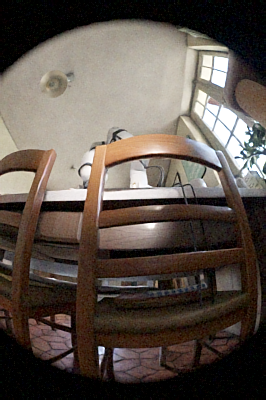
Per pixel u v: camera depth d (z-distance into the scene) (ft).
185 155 1.077
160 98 4.811
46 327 2.093
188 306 0.786
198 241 1.189
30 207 0.921
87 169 1.740
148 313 0.717
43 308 0.791
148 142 1.126
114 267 0.749
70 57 2.899
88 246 0.806
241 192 1.232
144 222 0.870
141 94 4.697
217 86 2.668
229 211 0.902
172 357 1.230
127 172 8.835
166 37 2.249
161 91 4.521
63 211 1.342
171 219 0.860
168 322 0.571
